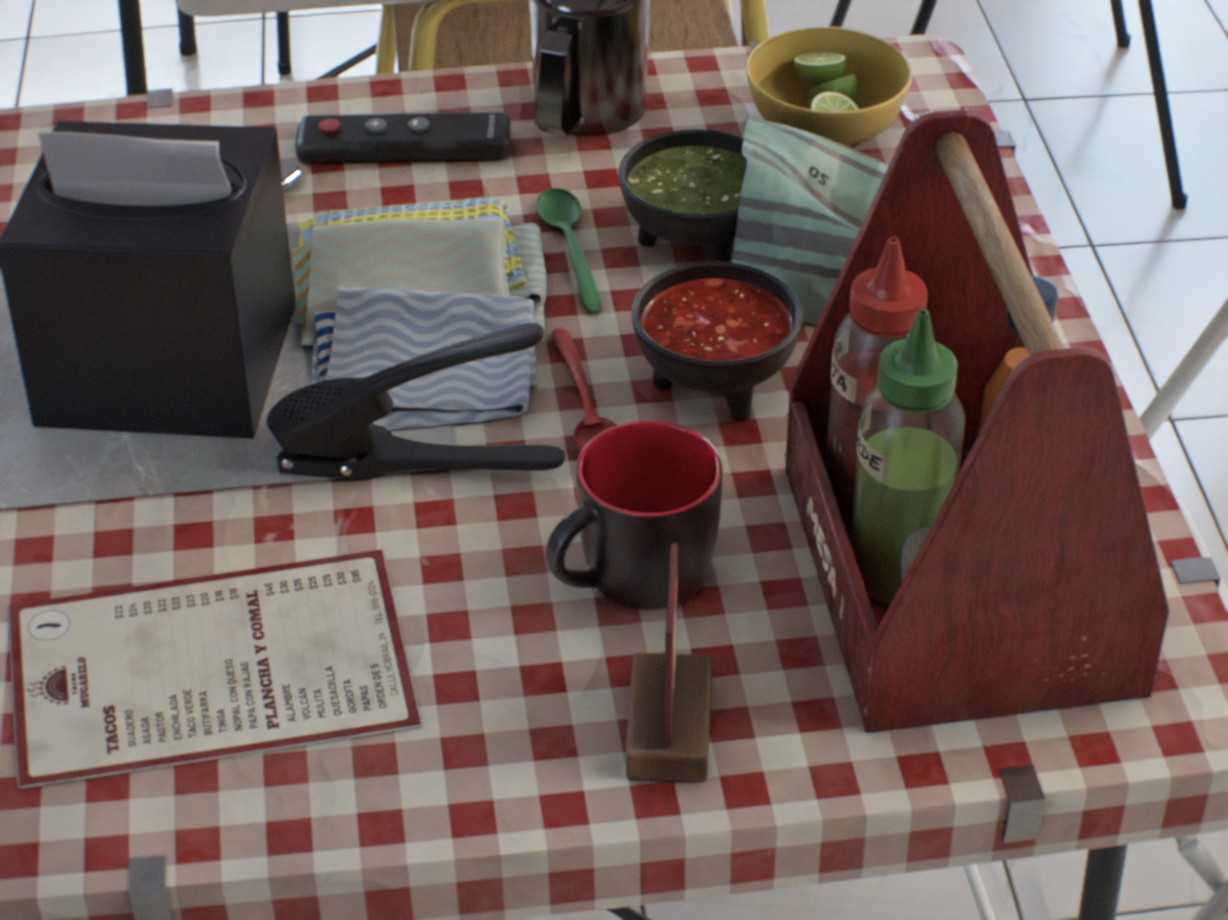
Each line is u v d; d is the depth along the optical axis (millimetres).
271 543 1452
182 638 1387
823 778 1308
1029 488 1227
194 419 1517
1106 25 3363
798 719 1342
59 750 1319
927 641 1290
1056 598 1285
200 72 3262
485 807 1292
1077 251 2940
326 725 1335
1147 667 1334
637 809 1291
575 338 1606
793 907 2163
